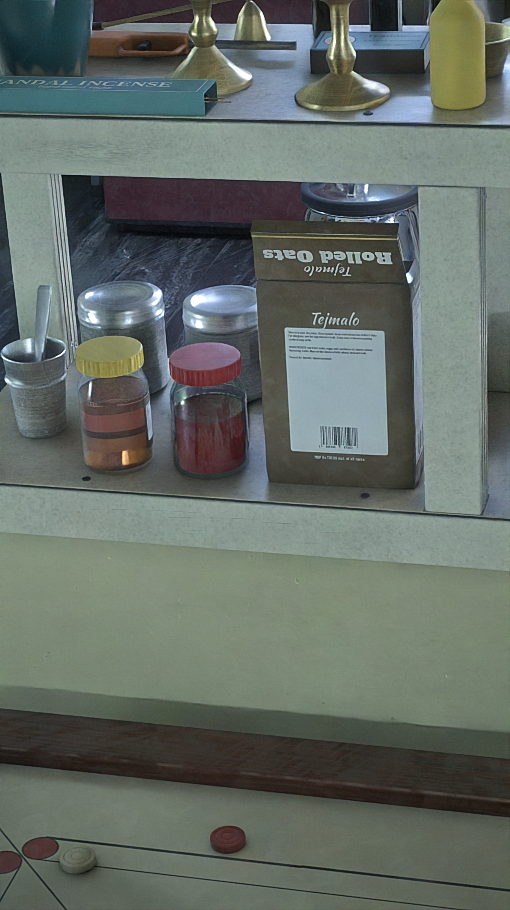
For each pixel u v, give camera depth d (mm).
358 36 1830
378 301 1784
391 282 1770
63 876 1756
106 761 1881
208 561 1949
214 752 1878
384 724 1980
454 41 1662
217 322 2004
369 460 1855
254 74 1819
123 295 2062
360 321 1796
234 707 2016
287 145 1702
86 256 4954
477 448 1780
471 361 1746
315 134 1692
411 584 1904
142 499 1890
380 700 1969
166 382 2095
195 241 5005
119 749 1891
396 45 1796
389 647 1940
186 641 1996
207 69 1773
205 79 1740
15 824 1826
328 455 1861
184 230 5040
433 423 1781
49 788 1873
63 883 1747
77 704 2064
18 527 1939
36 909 1718
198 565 1954
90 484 1907
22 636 2044
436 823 1793
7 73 1815
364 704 1976
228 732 1906
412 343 1796
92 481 1912
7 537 1996
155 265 4873
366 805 1823
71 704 2066
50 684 2061
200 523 1886
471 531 1818
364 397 1828
